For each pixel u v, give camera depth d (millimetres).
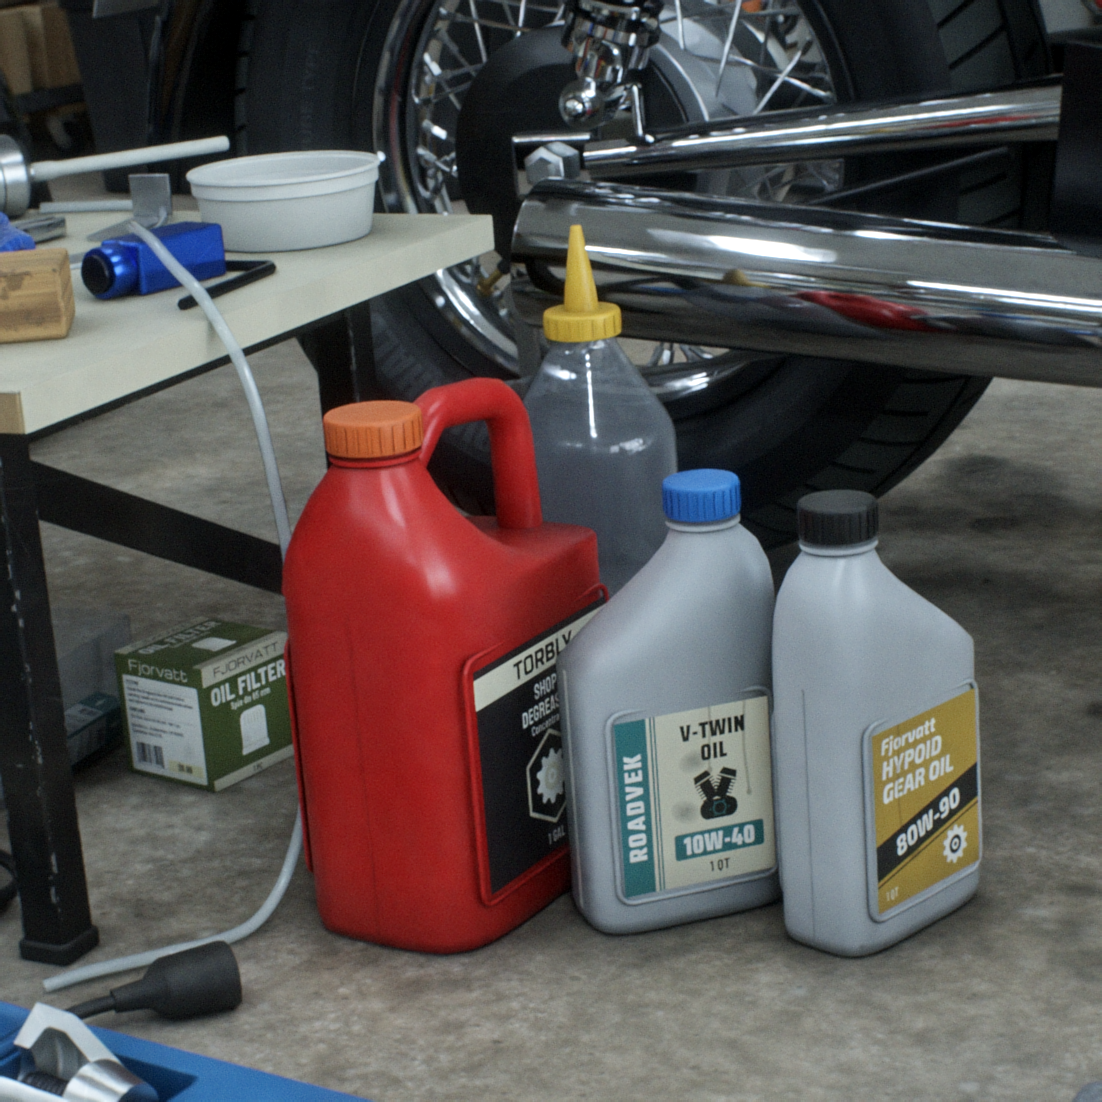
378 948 1382
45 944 1389
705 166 1774
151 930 1424
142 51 4013
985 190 1751
